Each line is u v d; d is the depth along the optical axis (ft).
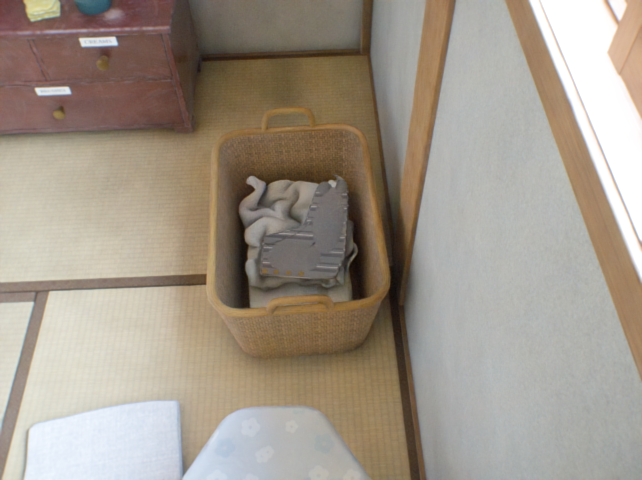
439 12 2.985
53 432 4.298
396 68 4.795
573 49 1.676
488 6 2.319
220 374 4.650
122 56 5.363
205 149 6.002
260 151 5.077
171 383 4.615
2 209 5.613
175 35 5.485
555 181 1.746
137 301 5.030
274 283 4.641
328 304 3.905
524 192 2.006
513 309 2.167
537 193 1.890
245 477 3.210
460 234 2.910
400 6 4.467
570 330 1.684
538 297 1.917
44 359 4.747
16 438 4.396
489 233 2.426
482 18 2.404
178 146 6.032
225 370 4.668
